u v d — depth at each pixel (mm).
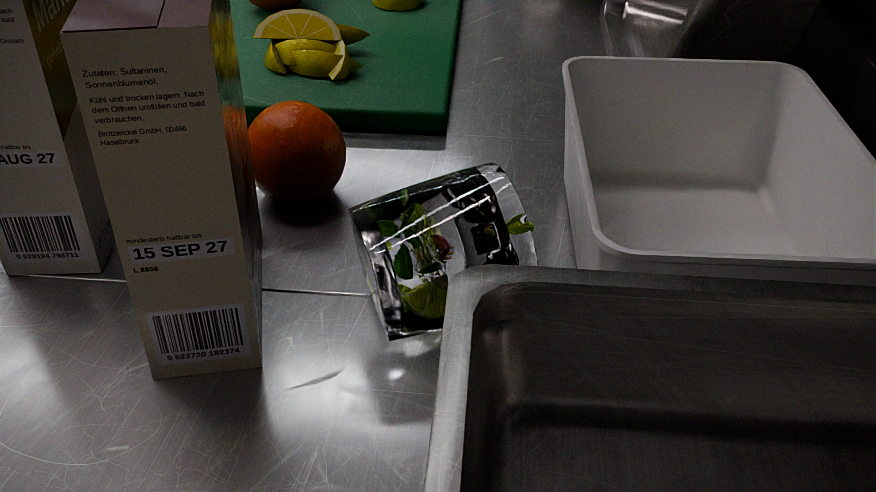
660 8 901
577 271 363
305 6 890
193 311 429
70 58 342
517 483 346
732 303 354
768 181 609
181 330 435
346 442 417
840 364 362
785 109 590
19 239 511
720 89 597
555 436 367
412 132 695
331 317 496
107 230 544
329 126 578
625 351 368
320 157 568
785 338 360
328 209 595
